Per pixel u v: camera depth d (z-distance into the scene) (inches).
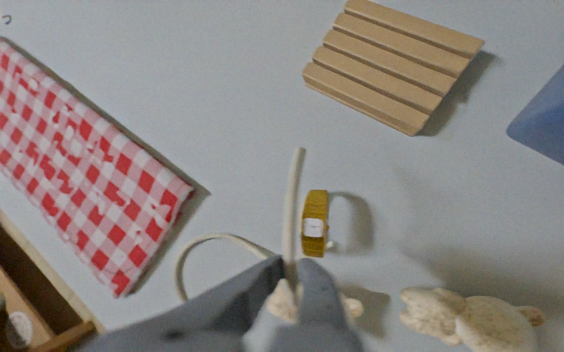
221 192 8.47
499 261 6.15
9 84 11.35
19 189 10.99
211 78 8.78
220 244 8.39
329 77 6.69
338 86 6.61
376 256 6.97
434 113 6.70
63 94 10.15
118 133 9.29
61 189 10.27
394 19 6.28
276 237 7.83
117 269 9.17
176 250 8.89
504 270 6.11
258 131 8.17
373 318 6.92
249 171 8.20
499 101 6.29
